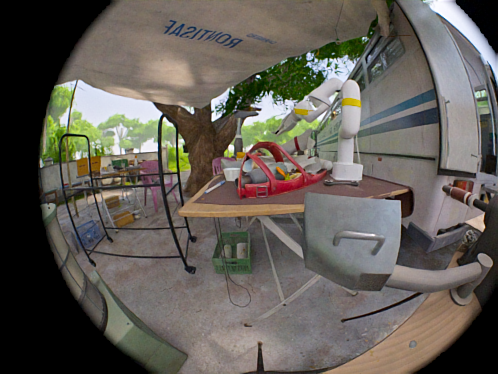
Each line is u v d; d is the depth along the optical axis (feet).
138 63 1.778
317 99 2.030
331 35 3.199
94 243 1.502
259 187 1.195
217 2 1.218
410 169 2.784
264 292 2.487
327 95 2.020
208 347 0.833
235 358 0.747
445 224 1.729
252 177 1.457
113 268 1.377
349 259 0.426
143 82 2.925
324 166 3.040
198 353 0.618
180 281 2.257
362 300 1.976
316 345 1.098
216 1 1.178
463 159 1.269
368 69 4.538
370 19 2.330
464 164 1.270
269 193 1.240
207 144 9.298
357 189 1.514
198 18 1.474
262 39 2.920
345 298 2.154
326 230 0.545
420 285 0.243
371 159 5.221
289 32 2.827
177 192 9.106
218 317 1.605
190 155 9.108
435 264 2.051
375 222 0.498
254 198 1.198
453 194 0.685
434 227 1.801
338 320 1.604
